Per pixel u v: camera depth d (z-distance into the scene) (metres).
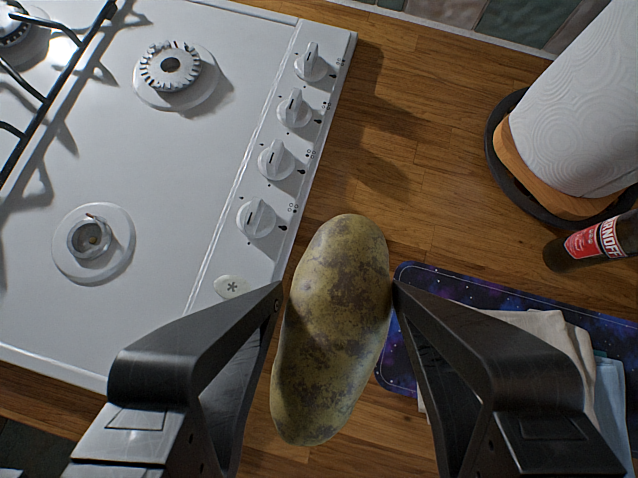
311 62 0.367
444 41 0.443
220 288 0.317
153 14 0.424
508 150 0.359
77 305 0.320
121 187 0.356
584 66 0.266
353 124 0.400
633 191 0.373
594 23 0.265
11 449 1.058
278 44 0.418
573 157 0.306
